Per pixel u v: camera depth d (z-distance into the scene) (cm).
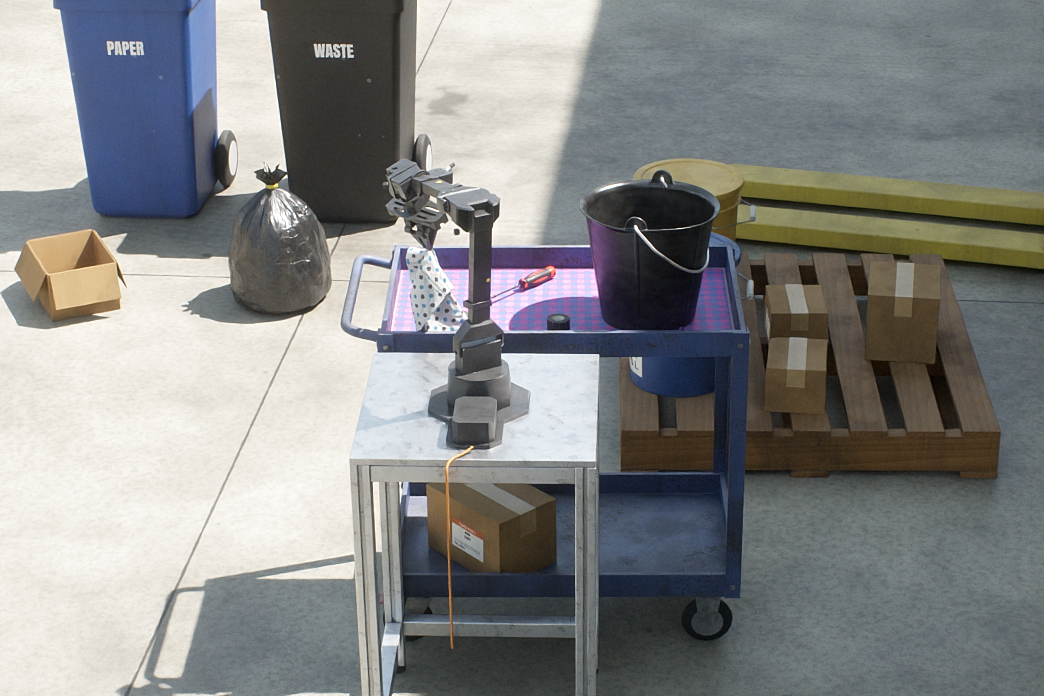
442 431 444.3
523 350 482.3
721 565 519.9
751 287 600.2
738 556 503.0
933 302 611.7
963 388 605.7
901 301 613.1
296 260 681.5
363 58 722.6
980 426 585.3
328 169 744.1
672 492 551.1
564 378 465.3
